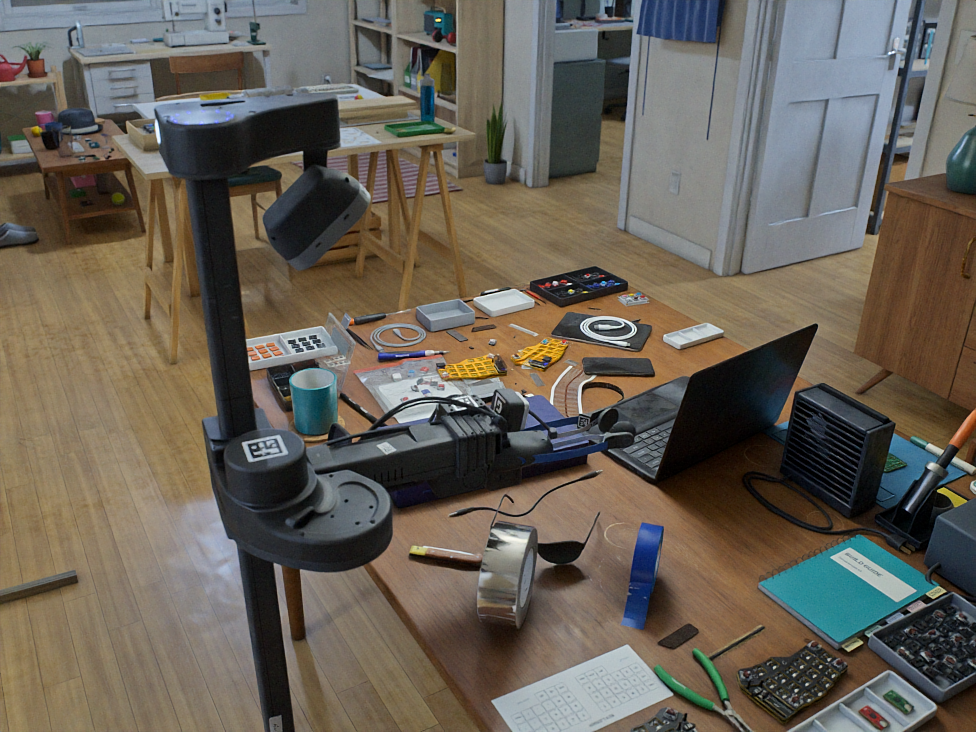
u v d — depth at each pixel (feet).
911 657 3.739
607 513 4.635
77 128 16.428
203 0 19.004
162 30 20.332
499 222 16.601
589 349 6.333
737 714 3.445
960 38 10.131
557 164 19.261
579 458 5.006
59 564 7.909
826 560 4.272
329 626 7.312
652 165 15.295
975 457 7.900
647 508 4.679
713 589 4.128
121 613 7.384
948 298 9.434
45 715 6.425
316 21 22.030
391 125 12.161
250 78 21.782
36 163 19.904
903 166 16.377
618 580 4.175
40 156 15.071
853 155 14.675
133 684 6.712
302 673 6.856
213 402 10.526
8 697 6.560
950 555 4.133
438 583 4.137
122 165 15.250
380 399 5.651
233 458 3.025
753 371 4.799
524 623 3.915
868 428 4.406
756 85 13.052
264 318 12.652
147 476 9.154
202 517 8.567
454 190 18.294
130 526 8.418
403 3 19.945
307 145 3.142
